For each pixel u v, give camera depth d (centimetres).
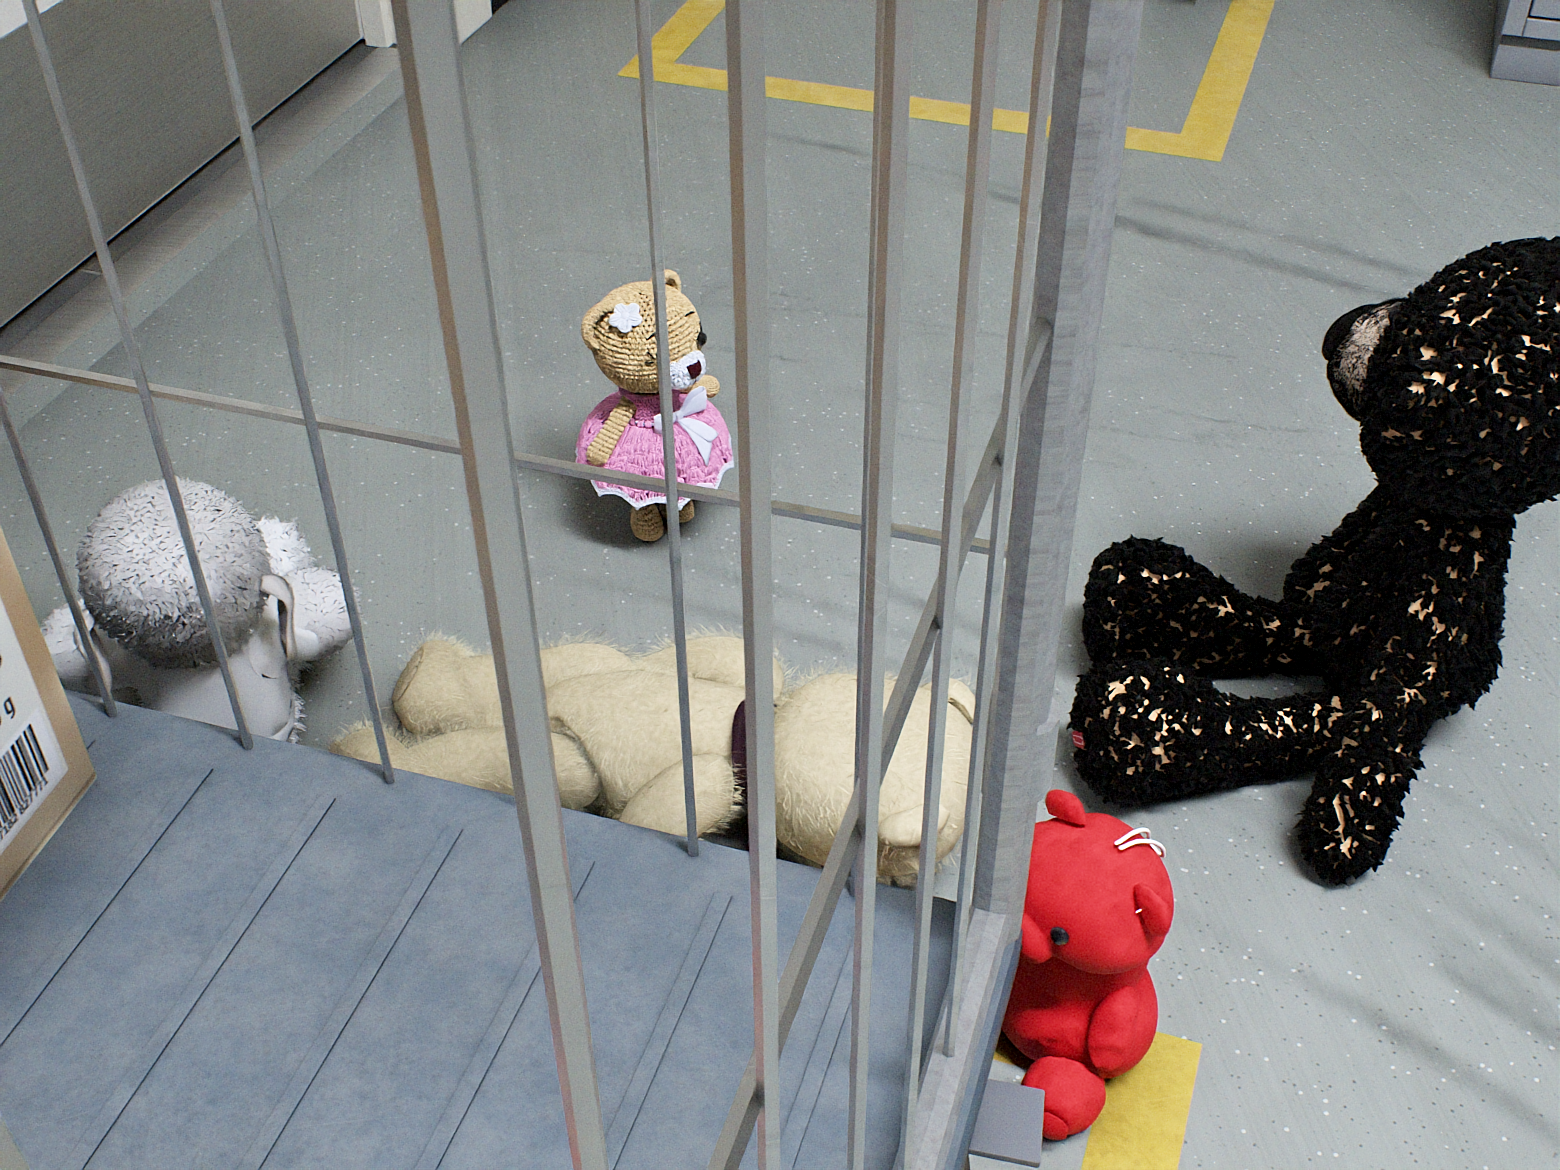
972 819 59.2
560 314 149.0
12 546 126.4
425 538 126.5
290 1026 74.3
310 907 79.1
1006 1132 77.7
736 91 20.3
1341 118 174.7
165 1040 73.7
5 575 75.8
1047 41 41.3
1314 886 101.5
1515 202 161.5
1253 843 104.0
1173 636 112.0
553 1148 69.8
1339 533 113.5
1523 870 102.2
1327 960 97.6
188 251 157.7
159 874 80.6
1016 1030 90.5
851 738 96.0
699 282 152.6
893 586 121.9
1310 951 98.0
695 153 170.7
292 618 101.8
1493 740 110.1
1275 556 123.9
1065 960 84.4
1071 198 51.8
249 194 165.6
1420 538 99.5
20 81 142.9
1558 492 95.7
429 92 13.0
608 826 82.5
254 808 83.6
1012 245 156.8
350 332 147.3
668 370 63.5
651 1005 74.9
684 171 168.0
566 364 143.3
